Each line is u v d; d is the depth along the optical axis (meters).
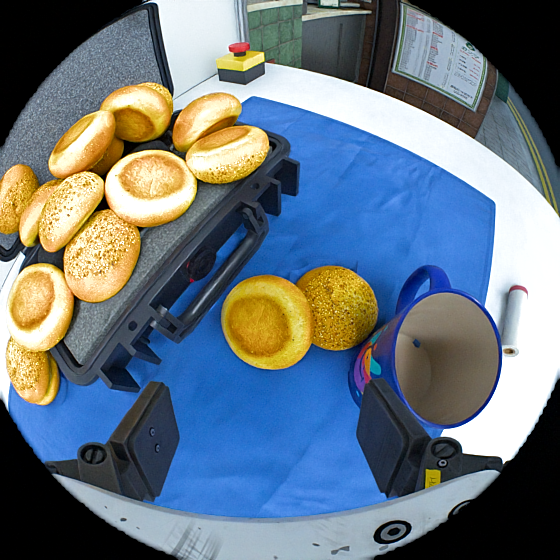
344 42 1.165
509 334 0.196
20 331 0.128
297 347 0.182
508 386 0.191
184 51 0.361
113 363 0.187
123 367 0.204
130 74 0.207
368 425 0.088
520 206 0.299
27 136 0.139
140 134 0.218
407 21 0.958
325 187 0.302
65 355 0.162
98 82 0.179
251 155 0.191
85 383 0.153
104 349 0.165
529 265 0.253
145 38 0.182
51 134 0.169
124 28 0.145
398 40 1.164
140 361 0.221
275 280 0.191
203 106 0.190
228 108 0.203
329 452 0.185
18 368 0.147
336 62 1.241
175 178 0.196
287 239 0.272
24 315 0.136
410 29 1.017
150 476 0.062
